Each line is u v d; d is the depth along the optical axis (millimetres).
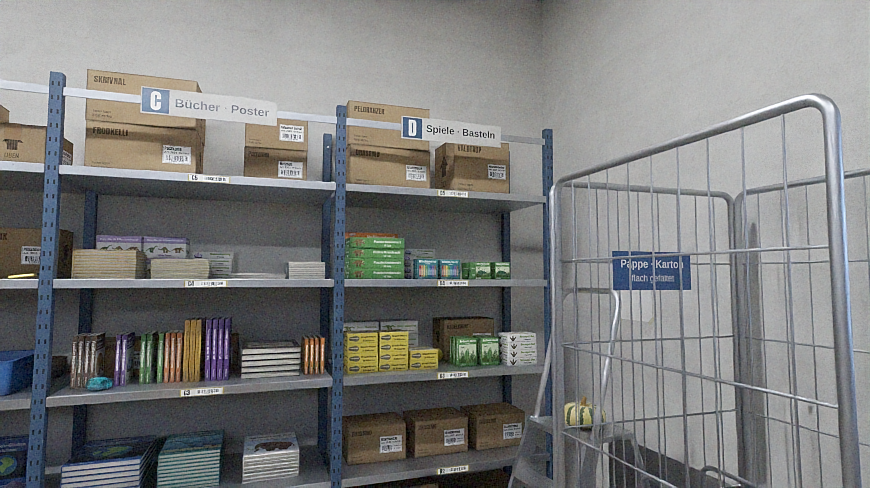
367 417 2382
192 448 2014
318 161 2603
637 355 2257
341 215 2123
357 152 2278
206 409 2362
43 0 2257
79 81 2281
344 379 2084
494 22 2991
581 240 2664
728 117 1853
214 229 2422
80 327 2176
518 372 2345
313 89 2618
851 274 1463
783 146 858
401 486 2240
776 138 1681
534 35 3075
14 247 2004
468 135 2340
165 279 1894
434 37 2859
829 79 1534
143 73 2366
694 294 1974
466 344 2359
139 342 2120
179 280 1909
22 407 1731
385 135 2333
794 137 1626
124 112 1995
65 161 2061
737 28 1830
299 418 2493
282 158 2214
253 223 2481
